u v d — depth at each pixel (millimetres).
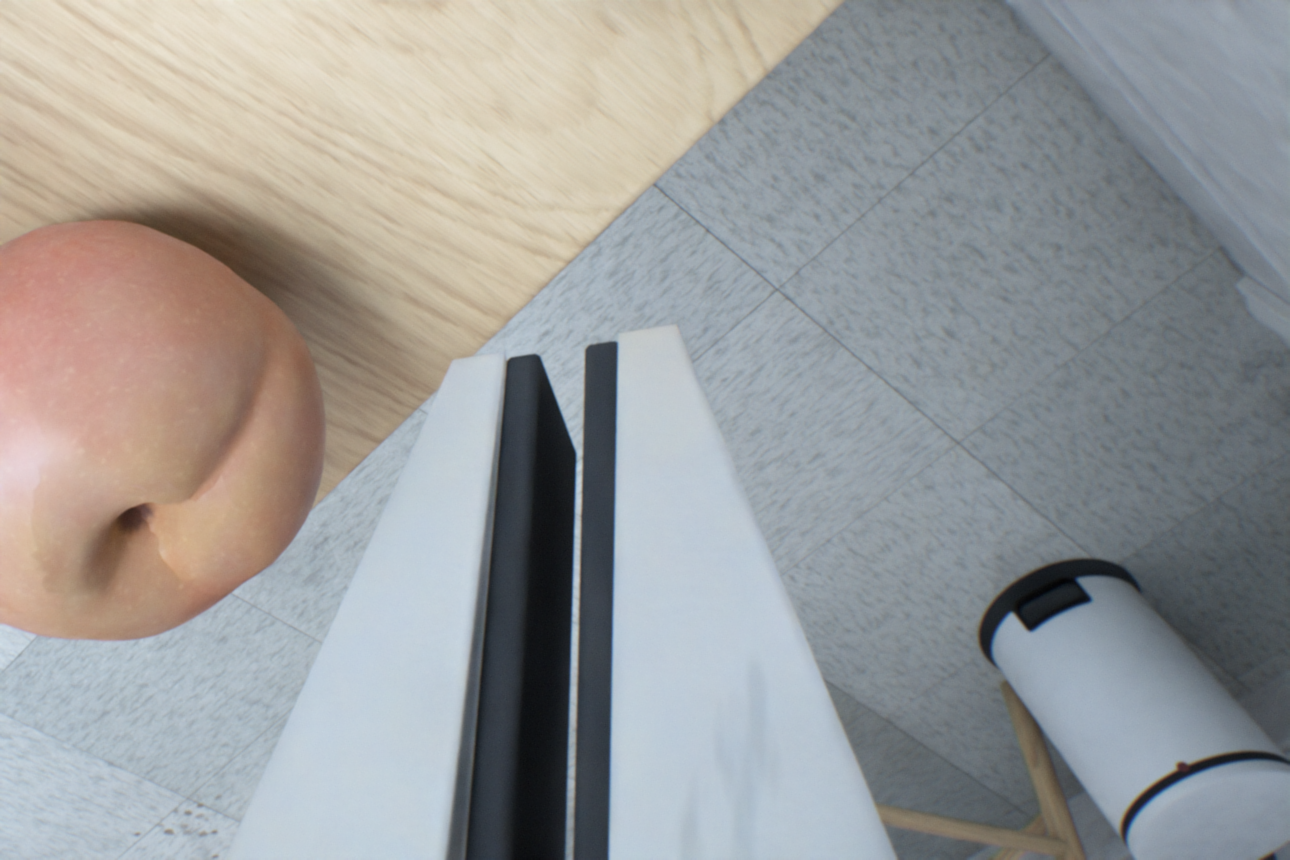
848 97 1061
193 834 1573
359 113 241
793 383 1228
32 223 251
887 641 1445
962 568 1385
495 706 57
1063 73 1060
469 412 70
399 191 251
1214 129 864
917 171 1104
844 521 1335
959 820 1304
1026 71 1057
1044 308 1194
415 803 53
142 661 1394
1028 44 1044
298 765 57
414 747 55
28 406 191
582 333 1180
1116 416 1275
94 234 213
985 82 1060
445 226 256
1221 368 1248
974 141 1091
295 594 1350
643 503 60
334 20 231
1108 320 1207
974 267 1164
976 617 1431
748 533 56
